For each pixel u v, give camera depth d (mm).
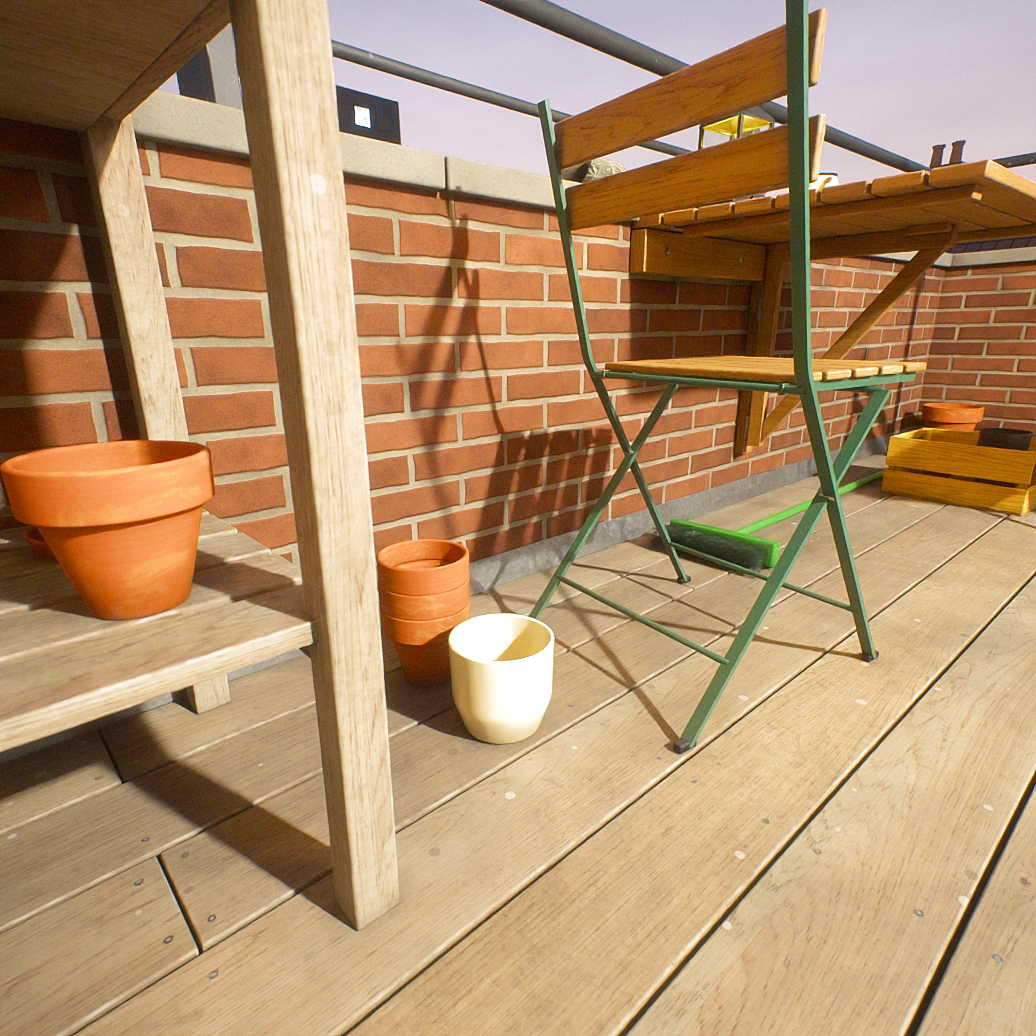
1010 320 2607
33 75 542
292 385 448
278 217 410
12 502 462
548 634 850
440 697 935
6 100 604
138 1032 506
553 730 858
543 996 525
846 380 858
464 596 926
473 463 1219
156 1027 509
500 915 594
